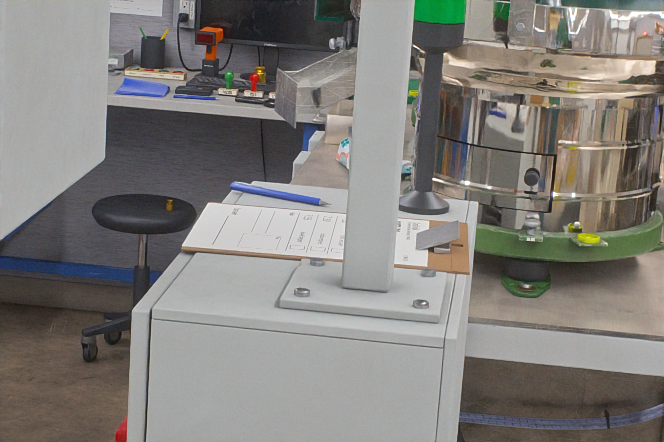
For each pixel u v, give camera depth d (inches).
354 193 66.15
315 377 64.16
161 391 65.06
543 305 92.04
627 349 88.40
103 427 190.42
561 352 88.87
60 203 229.86
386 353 63.59
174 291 66.61
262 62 221.89
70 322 227.20
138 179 227.71
